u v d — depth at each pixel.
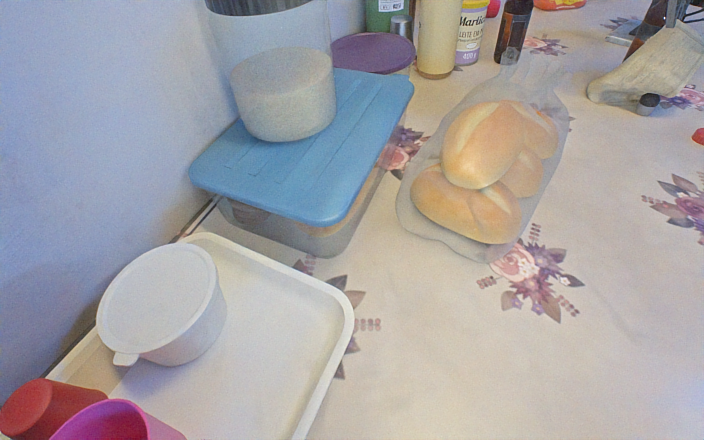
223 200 0.524
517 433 0.306
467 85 0.752
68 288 0.372
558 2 1.019
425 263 0.440
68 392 0.304
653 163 0.540
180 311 0.334
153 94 0.412
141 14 0.376
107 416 0.274
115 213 0.403
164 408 0.338
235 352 0.373
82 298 0.389
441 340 0.370
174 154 0.462
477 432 0.309
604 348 0.352
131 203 0.419
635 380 0.329
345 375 0.351
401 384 0.342
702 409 0.308
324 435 0.315
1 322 0.322
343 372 0.353
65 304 0.373
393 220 0.495
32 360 0.355
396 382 0.343
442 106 0.699
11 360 0.337
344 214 0.380
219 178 0.429
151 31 0.391
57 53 0.313
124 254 0.426
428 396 0.332
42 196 0.329
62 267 0.361
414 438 0.309
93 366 0.364
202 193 0.527
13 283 0.324
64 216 0.352
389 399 0.333
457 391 0.334
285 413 0.328
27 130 0.306
